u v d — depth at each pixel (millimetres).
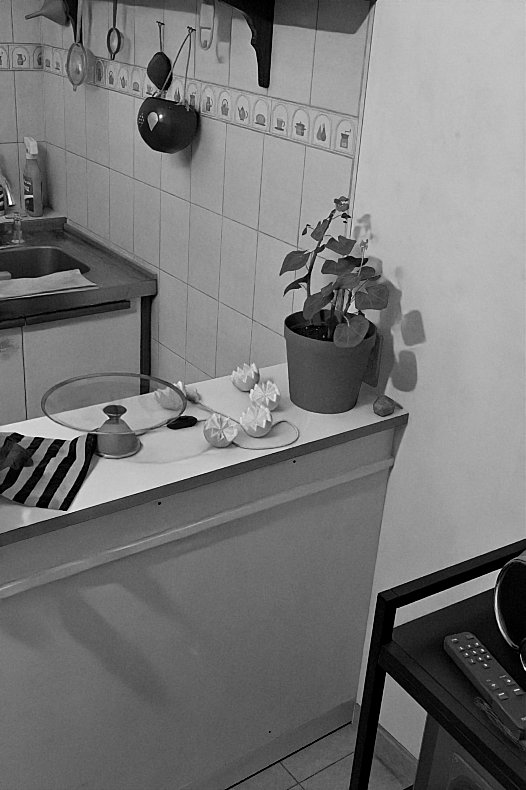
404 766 2076
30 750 1596
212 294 2343
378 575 2018
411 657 1268
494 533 1702
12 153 2957
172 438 1658
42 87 2932
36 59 2886
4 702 1516
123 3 2408
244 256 2188
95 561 1503
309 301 1693
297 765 2095
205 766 1925
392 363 1837
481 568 1352
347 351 1717
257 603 1819
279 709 2009
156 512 1558
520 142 1475
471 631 1328
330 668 2068
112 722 1696
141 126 2172
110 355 2604
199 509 1618
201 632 1750
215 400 1819
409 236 1724
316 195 1921
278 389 1769
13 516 1391
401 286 1770
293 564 1840
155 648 1689
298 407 1815
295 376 1786
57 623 1520
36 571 1451
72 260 2728
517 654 1288
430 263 1694
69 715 1621
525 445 1597
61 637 1537
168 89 2311
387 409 1789
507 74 1469
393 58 1664
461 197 1600
